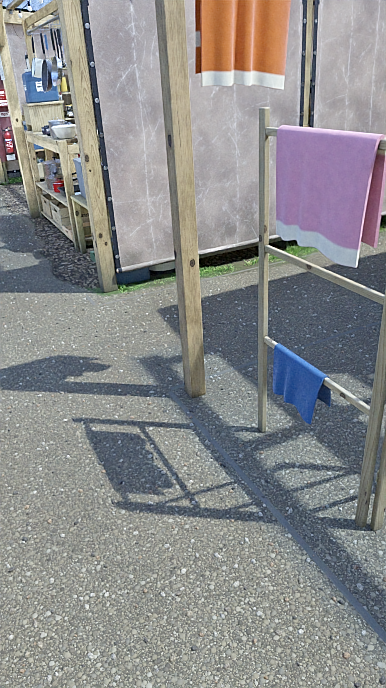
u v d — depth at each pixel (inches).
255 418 78.57
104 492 66.37
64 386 90.02
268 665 45.67
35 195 200.43
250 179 133.17
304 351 96.02
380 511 56.86
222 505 63.20
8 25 254.20
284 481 66.23
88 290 130.24
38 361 98.65
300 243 52.99
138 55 108.57
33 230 186.71
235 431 76.03
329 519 60.20
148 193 122.20
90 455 72.98
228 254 149.05
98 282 134.92
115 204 119.59
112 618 50.64
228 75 64.07
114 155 114.92
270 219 141.03
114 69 107.57
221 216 133.73
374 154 42.28
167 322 110.72
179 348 99.96
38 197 198.70
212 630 48.95
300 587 52.49
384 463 53.38
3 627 50.35
